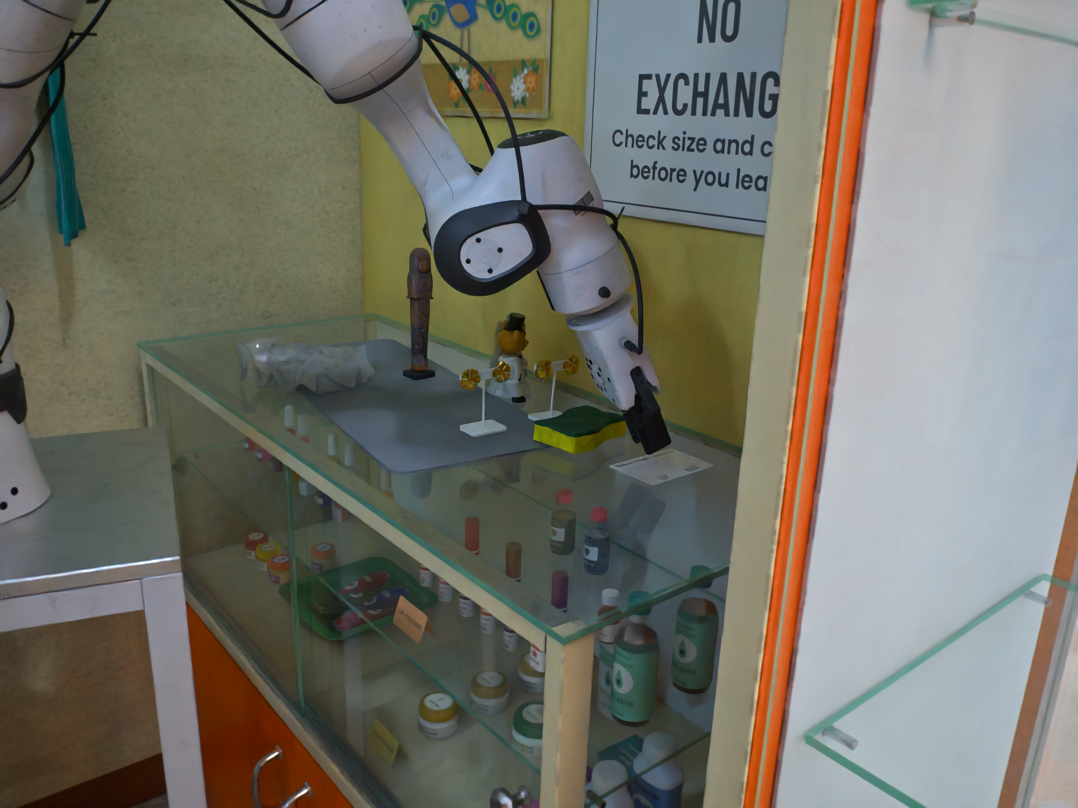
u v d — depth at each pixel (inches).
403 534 34.32
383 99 33.48
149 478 38.63
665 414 47.21
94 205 57.12
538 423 42.48
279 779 51.35
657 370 47.14
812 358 19.28
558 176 33.48
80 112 55.27
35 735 63.12
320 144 65.71
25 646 61.19
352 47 30.37
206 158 60.82
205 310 63.41
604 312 36.79
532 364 55.43
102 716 65.97
